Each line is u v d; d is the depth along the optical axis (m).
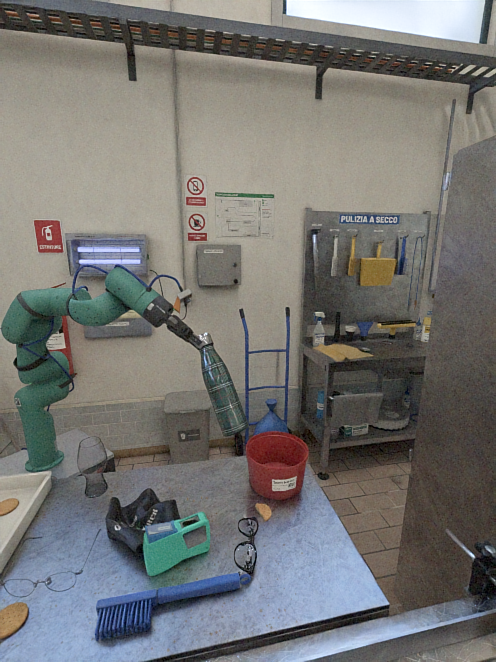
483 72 2.071
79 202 1.962
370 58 1.935
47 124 1.841
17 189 1.885
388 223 2.339
